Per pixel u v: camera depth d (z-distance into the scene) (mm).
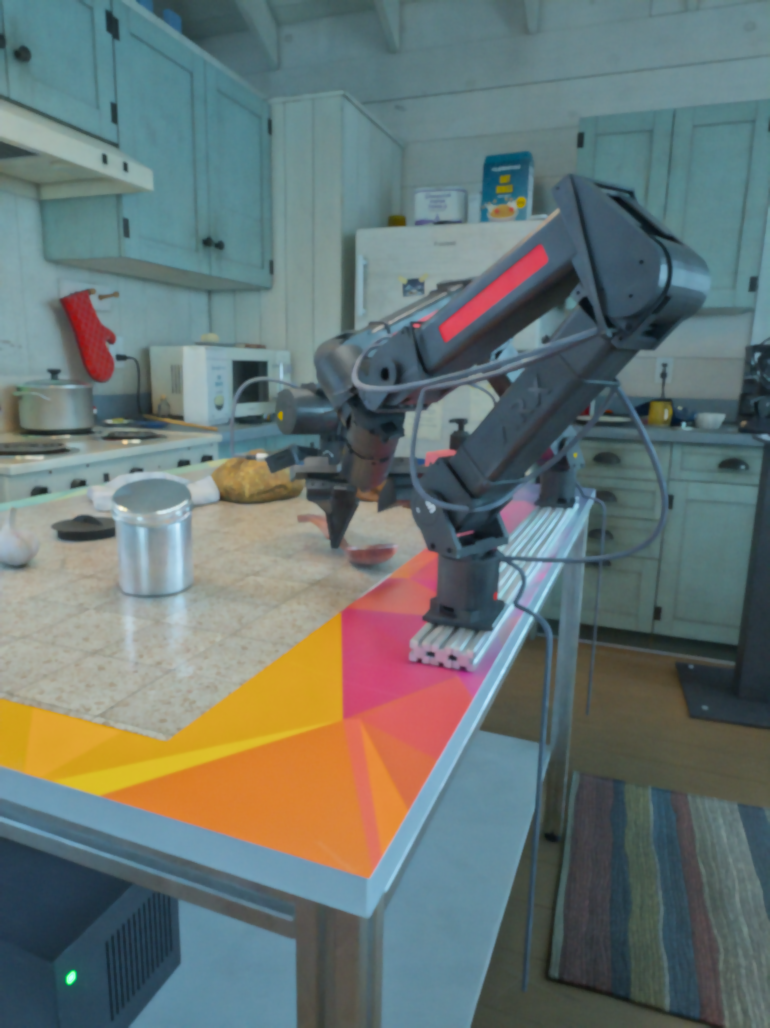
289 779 443
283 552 970
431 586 837
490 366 507
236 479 1283
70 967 836
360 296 2708
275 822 401
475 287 594
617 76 2975
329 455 951
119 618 710
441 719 522
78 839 459
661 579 2712
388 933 1120
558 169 3124
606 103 3009
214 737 491
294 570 887
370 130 2976
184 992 1007
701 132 2637
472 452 620
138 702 536
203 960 1062
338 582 842
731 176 2629
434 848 1319
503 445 594
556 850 1662
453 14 3164
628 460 2682
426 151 3312
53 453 1622
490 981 1304
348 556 893
